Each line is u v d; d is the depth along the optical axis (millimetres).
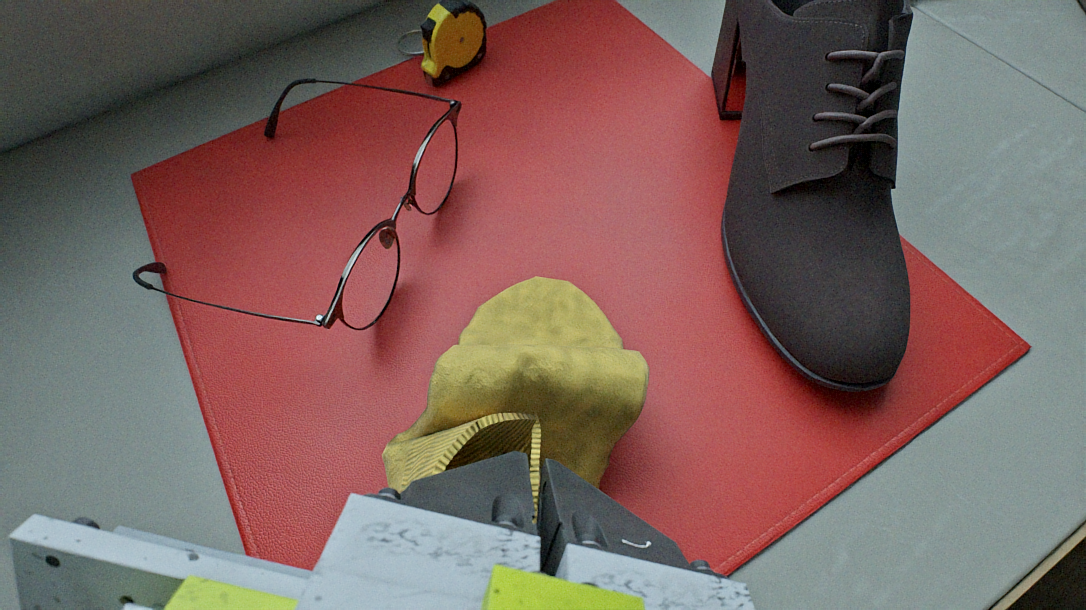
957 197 313
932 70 366
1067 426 246
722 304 283
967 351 264
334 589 102
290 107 374
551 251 304
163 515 246
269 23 407
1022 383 257
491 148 345
